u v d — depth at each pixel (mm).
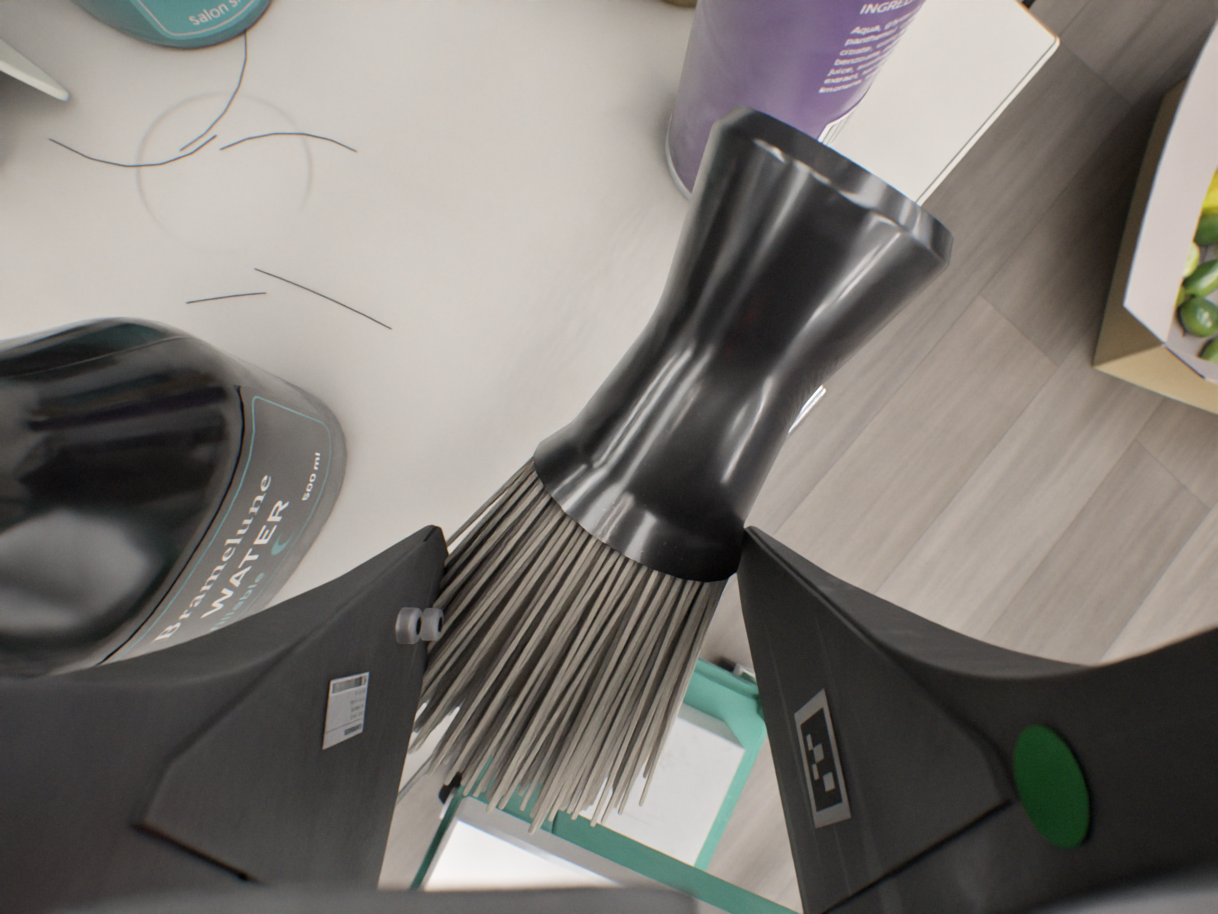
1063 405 1174
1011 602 1143
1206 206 1168
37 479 118
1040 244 1189
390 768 117
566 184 241
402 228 235
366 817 106
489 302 236
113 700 51
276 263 231
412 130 237
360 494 228
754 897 241
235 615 199
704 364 117
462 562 142
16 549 120
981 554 1144
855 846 92
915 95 255
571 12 245
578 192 241
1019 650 1139
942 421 1152
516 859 198
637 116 245
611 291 240
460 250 236
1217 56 1008
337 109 236
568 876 199
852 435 1137
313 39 236
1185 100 989
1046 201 1195
